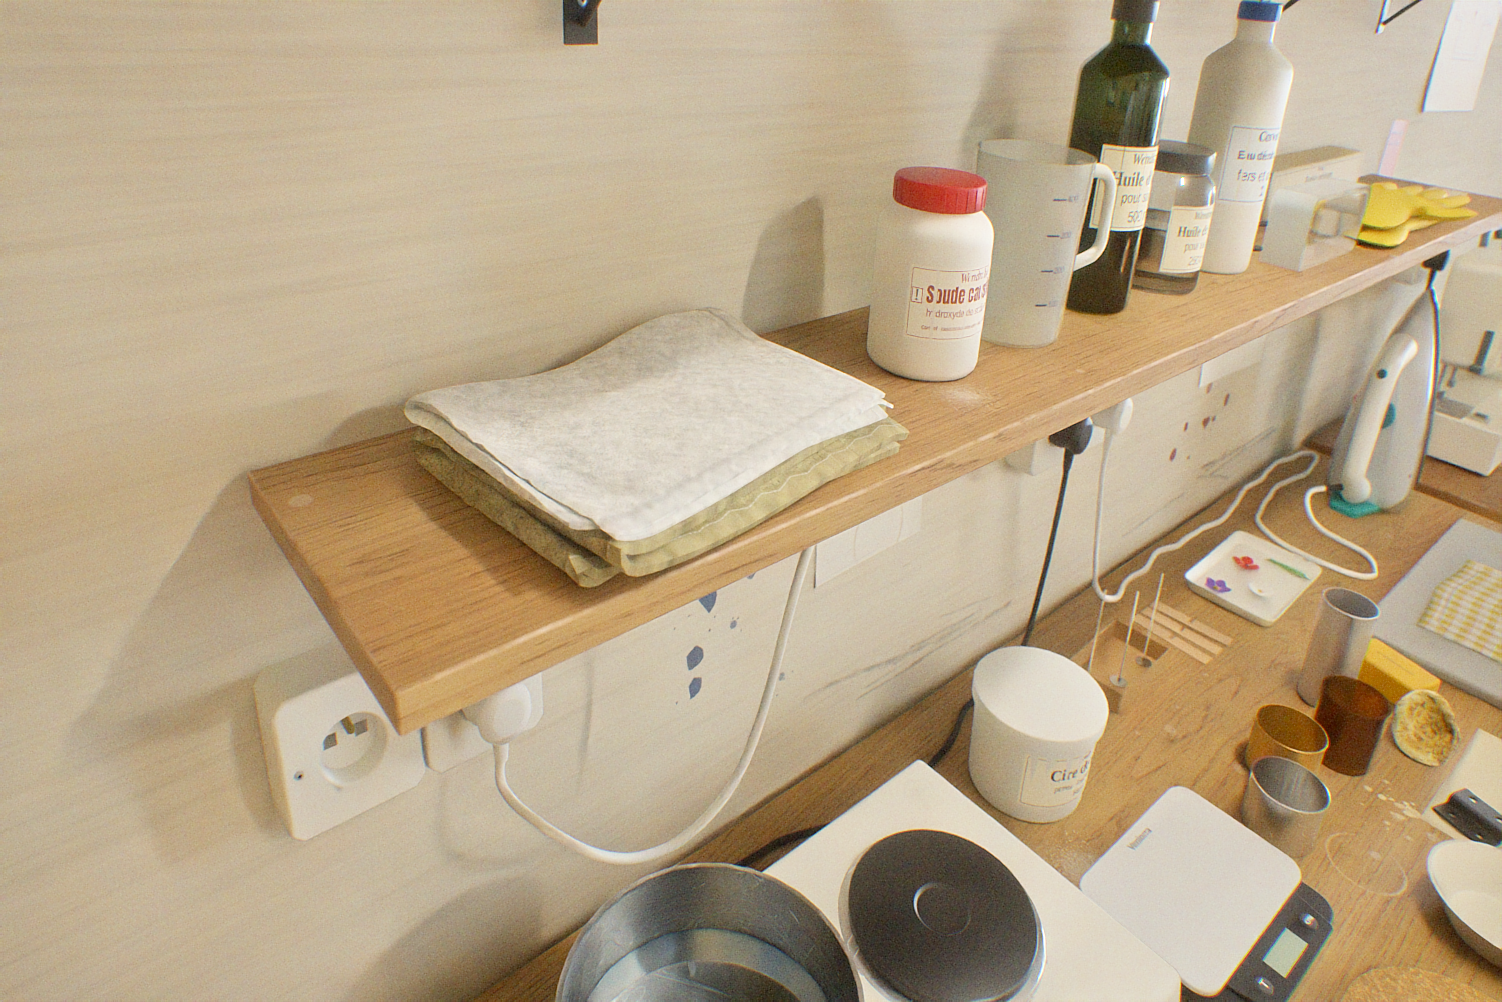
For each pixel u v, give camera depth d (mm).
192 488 494
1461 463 1619
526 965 748
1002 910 721
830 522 508
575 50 563
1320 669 1055
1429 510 1494
